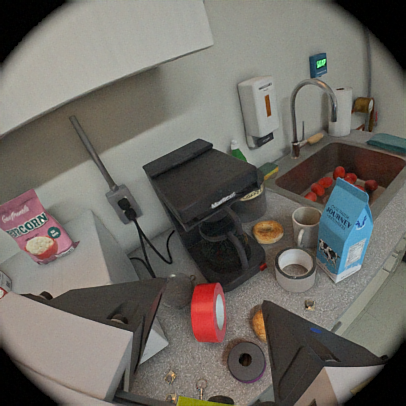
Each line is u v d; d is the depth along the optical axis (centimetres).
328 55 96.0
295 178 98.6
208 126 78.4
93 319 6.1
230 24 66.5
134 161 69.5
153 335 45.1
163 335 50.1
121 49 31.0
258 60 77.7
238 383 40.4
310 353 6.6
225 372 42.8
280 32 77.3
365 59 114.2
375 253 52.6
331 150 104.7
